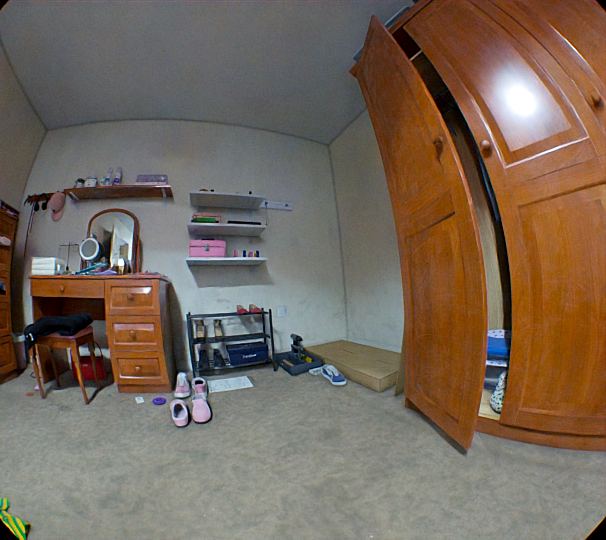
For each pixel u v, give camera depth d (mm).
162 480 378
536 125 316
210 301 1685
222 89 1459
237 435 731
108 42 571
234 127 1971
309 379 1380
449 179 526
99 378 985
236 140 1965
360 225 2044
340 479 463
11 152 528
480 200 976
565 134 234
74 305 1103
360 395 1064
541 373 335
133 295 1058
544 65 185
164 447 557
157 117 1574
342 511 326
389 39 577
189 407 931
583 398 169
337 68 1335
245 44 1037
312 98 1701
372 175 1855
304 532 261
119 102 1191
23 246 868
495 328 890
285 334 1929
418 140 642
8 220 544
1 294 484
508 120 402
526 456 248
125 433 562
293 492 418
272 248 1991
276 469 529
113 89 1020
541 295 380
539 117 296
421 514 248
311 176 2302
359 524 270
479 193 976
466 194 466
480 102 477
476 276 458
